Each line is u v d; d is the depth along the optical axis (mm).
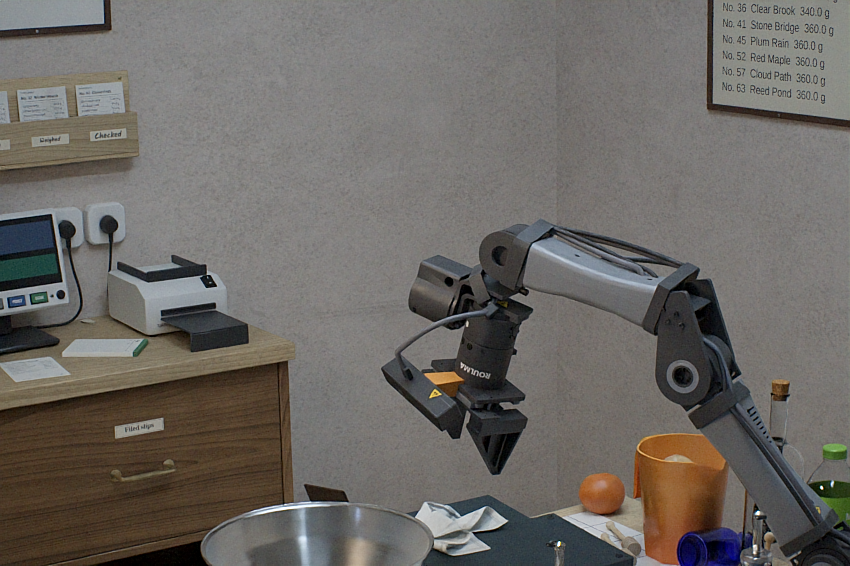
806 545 1751
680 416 3847
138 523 3162
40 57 3348
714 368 1770
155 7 3468
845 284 3353
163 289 3325
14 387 2966
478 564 2013
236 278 3683
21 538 3033
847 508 1877
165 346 3244
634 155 3864
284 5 3634
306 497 3881
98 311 3514
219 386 3210
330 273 3815
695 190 3702
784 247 3488
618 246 1872
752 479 1769
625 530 2209
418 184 3906
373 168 3831
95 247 3486
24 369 3082
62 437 3046
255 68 3622
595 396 4111
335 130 3759
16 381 3001
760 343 3588
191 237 3606
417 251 3937
